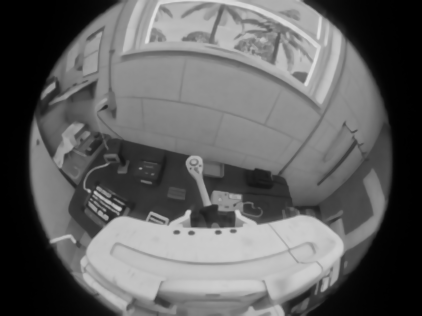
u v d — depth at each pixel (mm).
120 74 350
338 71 183
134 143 611
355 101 223
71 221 463
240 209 436
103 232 53
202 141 622
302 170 702
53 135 305
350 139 412
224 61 336
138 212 374
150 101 472
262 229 79
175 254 55
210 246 65
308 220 72
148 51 282
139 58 310
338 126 396
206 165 626
